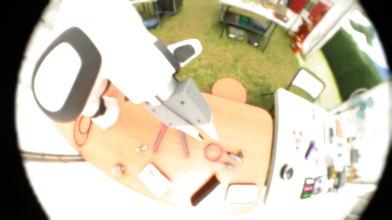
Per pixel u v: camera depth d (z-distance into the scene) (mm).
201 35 1770
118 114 474
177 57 125
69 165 241
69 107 55
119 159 405
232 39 1812
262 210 442
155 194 376
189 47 128
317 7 974
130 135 450
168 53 112
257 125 521
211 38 1760
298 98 614
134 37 86
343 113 877
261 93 1462
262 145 490
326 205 279
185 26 1853
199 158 451
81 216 88
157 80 118
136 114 485
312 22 1307
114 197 276
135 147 435
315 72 1931
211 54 1612
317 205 332
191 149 461
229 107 539
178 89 152
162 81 123
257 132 510
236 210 376
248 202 385
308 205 376
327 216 174
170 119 206
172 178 411
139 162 416
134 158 418
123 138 441
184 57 132
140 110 494
